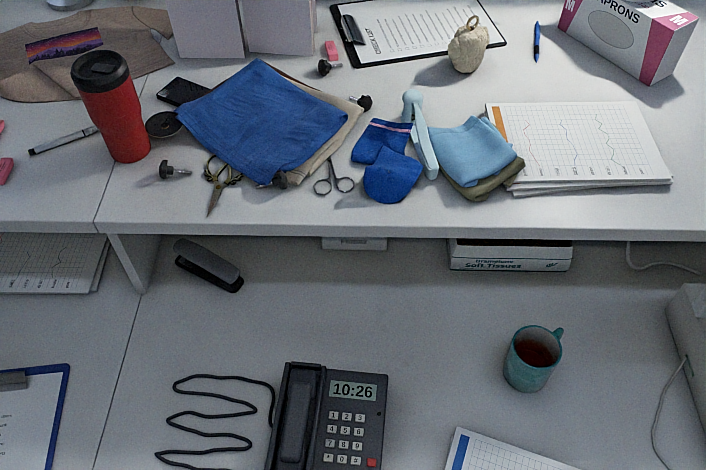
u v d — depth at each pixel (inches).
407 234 37.68
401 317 44.42
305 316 44.48
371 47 48.12
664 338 43.32
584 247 48.35
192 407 40.20
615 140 40.71
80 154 40.97
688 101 44.27
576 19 48.03
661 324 44.02
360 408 38.14
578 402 40.38
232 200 38.39
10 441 38.65
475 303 45.15
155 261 47.57
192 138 41.92
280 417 37.16
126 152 39.62
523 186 38.45
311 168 39.52
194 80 45.86
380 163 39.23
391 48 48.03
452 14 50.98
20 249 47.72
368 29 49.65
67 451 38.43
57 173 39.87
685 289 41.76
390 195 38.08
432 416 39.80
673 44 42.92
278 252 48.09
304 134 40.28
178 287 46.06
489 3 52.33
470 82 45.66
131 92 37.12
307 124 40.68
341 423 37.69
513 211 37.79
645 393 40.76
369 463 36.34
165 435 39.05
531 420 39.62
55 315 44.56
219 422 39.57
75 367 42.00
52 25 50.29
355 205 38.12
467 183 38.08
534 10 51.65
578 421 39.58
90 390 40.95
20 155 40.92
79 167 40.21
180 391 40.67
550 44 48.63
